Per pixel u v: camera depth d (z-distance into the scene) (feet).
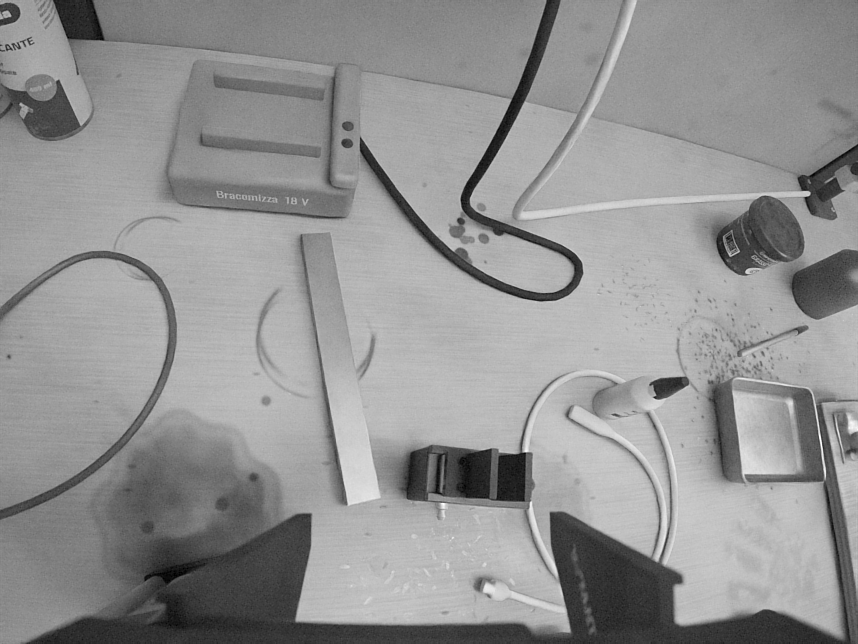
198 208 1.290
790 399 1.680
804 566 1.478
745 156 2.148
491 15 1.443
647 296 1.649
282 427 1.169
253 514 1.083
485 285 1.471
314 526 1.113
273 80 1.245
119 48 1.384
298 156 1.246
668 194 1.867
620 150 1.869
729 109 1.848
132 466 1.036
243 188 1.209
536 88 1.750
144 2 1.285
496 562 1.205
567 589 0.392
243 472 1.108
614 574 0.290
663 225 1.796
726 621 0.178
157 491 1.035
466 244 1.501
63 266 1.118
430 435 1.269
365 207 1.442
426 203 1.510
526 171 1.678
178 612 0.205
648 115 1.893
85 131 1.263
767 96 1.765
